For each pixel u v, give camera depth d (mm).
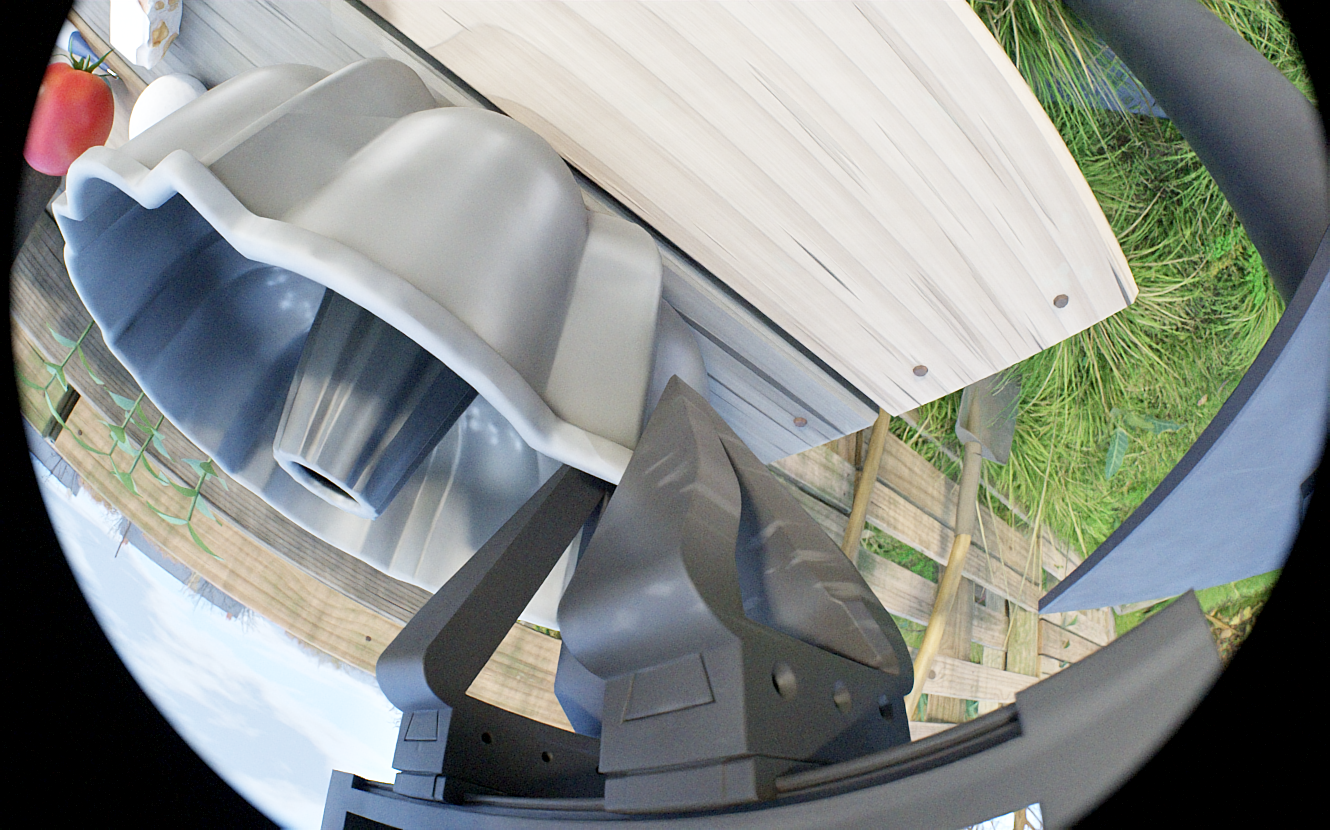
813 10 127
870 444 931
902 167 152
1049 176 140
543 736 77
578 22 142
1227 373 1132
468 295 97
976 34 120
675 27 138
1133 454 1419
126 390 353
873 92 138
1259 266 788
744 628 52
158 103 151
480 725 71
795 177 162
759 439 264
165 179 71
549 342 114
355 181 101
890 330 197
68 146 151
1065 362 1144
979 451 1066
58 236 332
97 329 346
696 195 175
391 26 159
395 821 57
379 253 89
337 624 455
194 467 271
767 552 89
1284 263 221
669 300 210
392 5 147
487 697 512
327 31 155
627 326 131
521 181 123
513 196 119
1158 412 1300
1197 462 159
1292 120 213
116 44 142
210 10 152
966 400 1131
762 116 151
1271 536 194
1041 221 151
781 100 147
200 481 255
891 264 176
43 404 310
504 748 71
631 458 95
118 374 351
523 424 94
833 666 58
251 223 79
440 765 61
